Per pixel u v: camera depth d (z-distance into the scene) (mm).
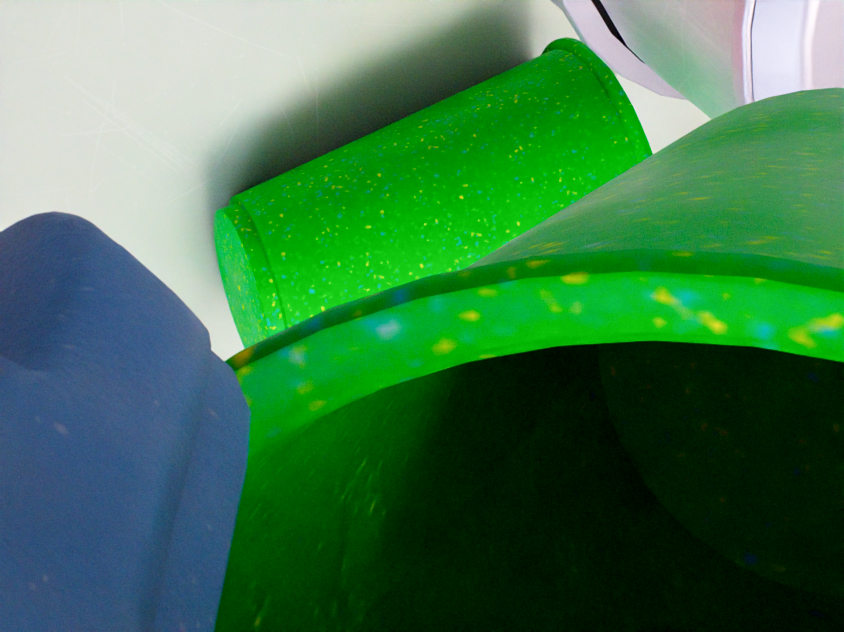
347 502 149
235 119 568
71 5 523
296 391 101
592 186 555
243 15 554
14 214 542
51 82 530
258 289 541
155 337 88
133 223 564
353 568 154
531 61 588
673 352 200
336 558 150
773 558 203
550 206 553
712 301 95
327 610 150
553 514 188
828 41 377
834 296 93
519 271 96
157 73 547
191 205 573
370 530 156
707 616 196
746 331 96
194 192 571
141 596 76
